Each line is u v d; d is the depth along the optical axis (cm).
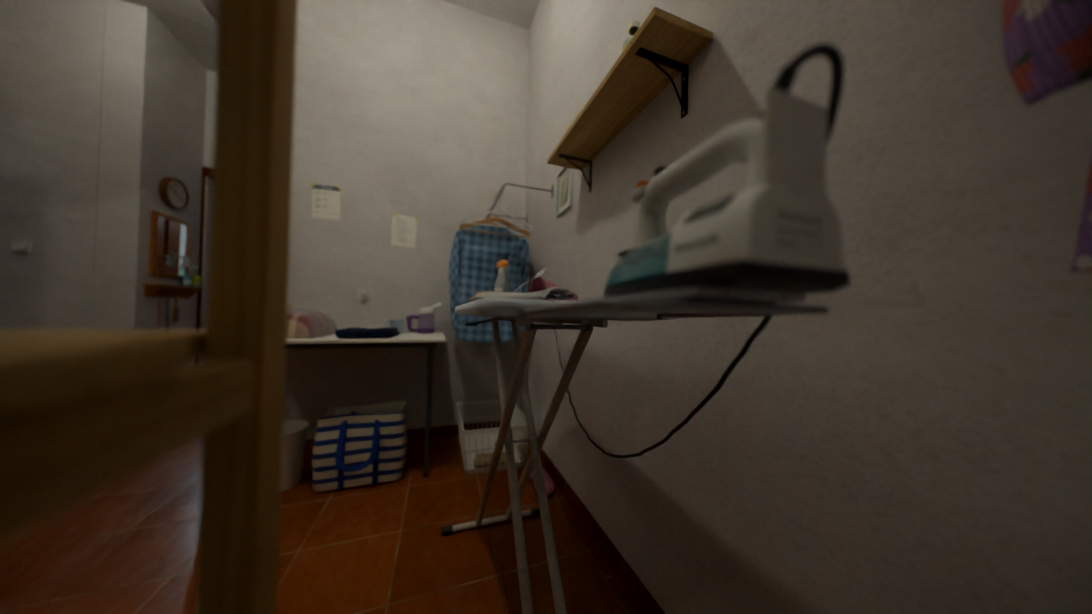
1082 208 30.3
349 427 151.4
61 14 211.2
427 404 162.3
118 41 220.6
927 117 40.2
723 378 41.7
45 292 208.2
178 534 117.3
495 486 154.6
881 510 43.3
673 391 82.2
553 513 134.7
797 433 53.7
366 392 199.2
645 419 93.0
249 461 22.6
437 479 159.9
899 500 41.7
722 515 67.2
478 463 169.5
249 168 22.7
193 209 273.2
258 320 22.9
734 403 65.2
